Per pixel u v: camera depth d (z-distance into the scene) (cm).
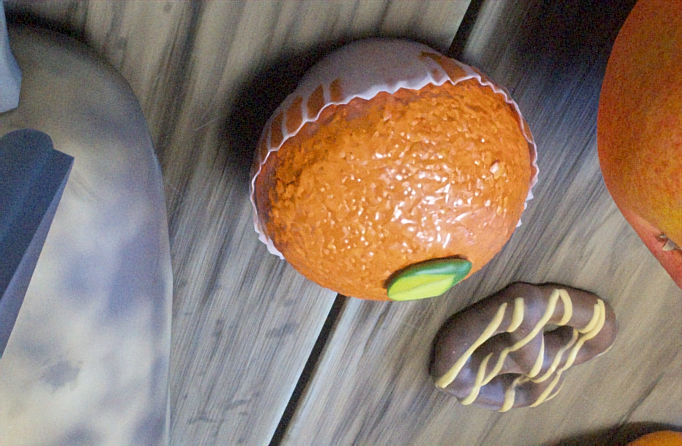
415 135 25.4
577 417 40.5
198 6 26.3
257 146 27.4
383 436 39.4
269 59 27.6
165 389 26.5
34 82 23.5
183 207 30.6
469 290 34.7
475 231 26.1
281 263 32.7
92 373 23.9
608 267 35.0
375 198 25.4
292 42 27.4
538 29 28.2
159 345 25.4
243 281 33.0
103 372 24.0
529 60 28.8
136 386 25.0
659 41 23.9
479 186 25.8
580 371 38.6
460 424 39.6
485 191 25.9
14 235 5.9
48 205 6.1
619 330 37.3
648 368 39.1
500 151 26.1
